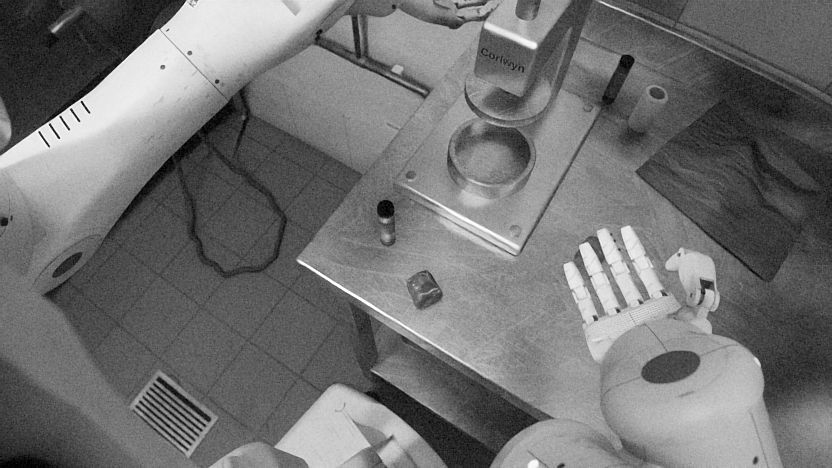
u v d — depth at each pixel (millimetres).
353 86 1353
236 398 1409
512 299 615
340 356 1472
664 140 738
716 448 197
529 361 579
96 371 116
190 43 364
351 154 1708
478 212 648
